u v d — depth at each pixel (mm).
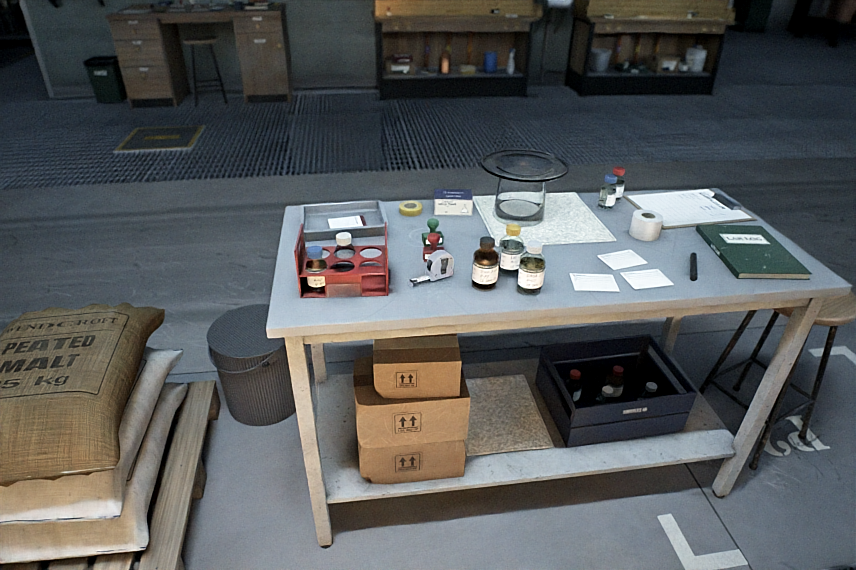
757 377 2330
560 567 1629
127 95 5418
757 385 2288
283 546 1673
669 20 5758
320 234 1474
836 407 2182
